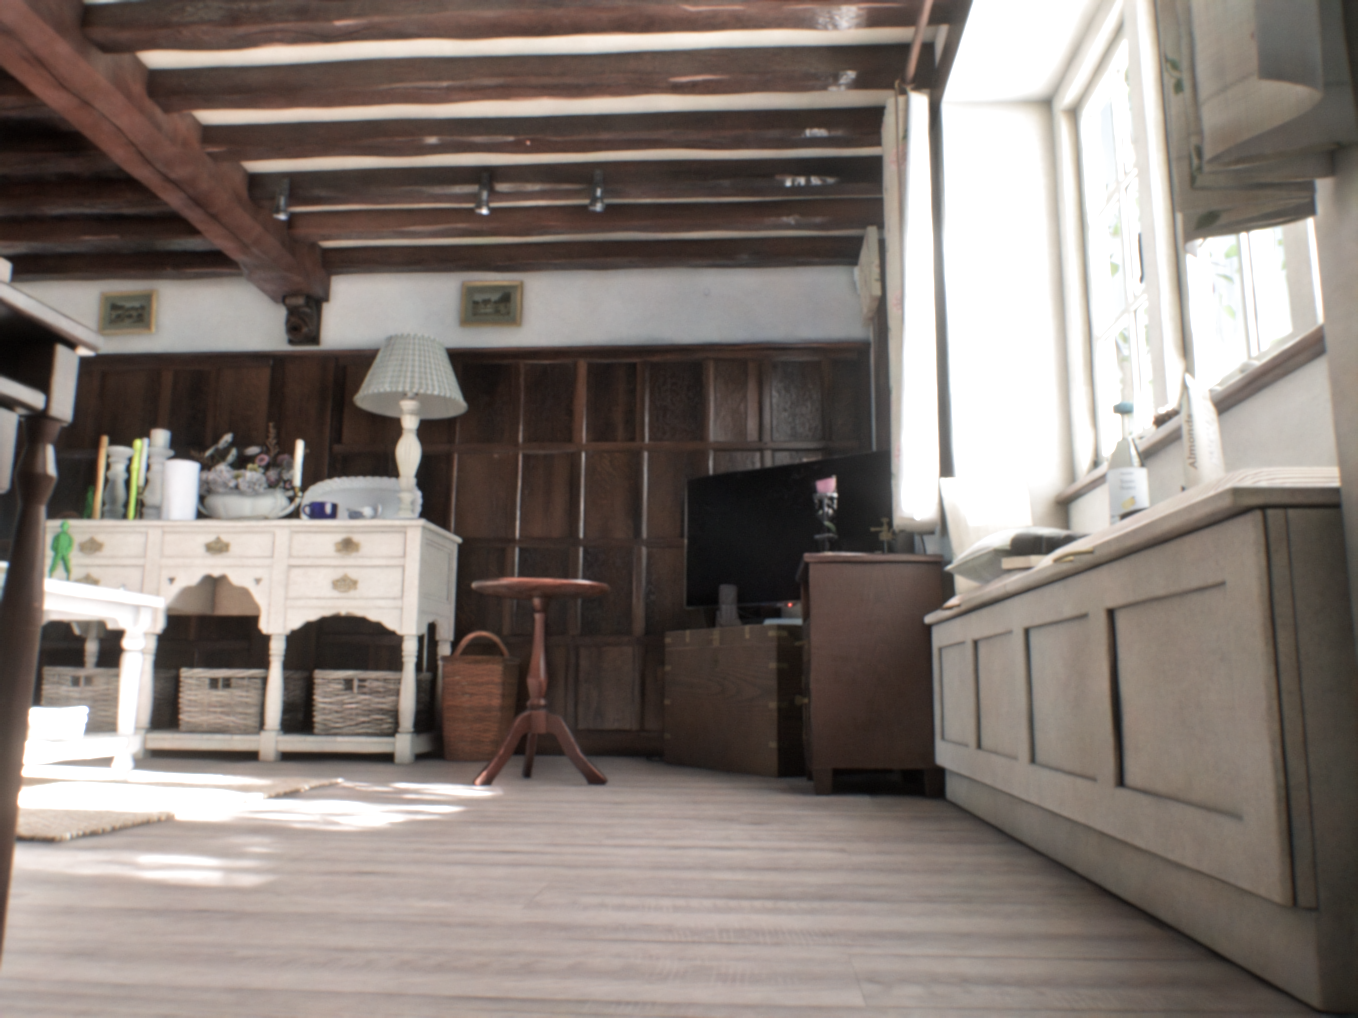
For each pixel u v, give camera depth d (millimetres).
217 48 3027
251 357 4666
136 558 3975
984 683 2184
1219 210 1000
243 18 2929
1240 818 1012
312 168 3936
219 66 3279
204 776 3008
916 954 1109
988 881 1536
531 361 4589
